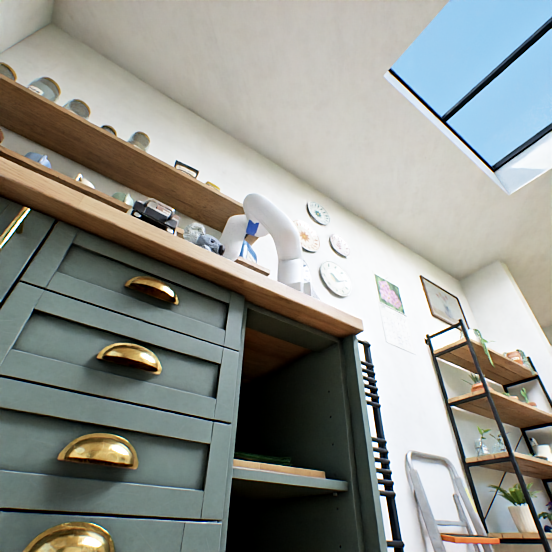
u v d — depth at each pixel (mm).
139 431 497
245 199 1108
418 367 2160
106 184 1454
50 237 571
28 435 425
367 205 2753
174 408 544
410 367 2105
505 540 1587
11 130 1298
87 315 540
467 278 3433
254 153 2362
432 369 2250
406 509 1484
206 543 470
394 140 2304
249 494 779
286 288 799
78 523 402
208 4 1731
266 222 1012
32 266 529
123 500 441
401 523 1427
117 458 440
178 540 453
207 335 655
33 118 1259
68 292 541
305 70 1970
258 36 1840
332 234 2360
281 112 2169
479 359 2352
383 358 1985
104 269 608
